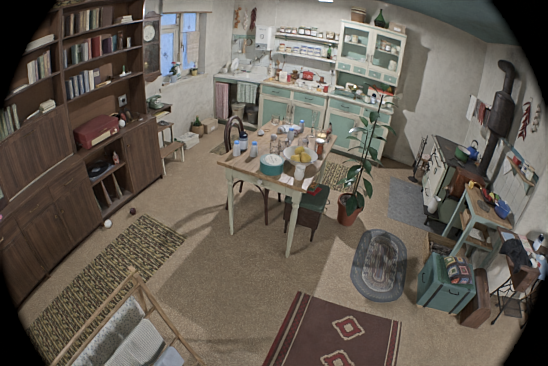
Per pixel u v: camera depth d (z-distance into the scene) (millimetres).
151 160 2652
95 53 1676
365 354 1476
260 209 2677
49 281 1522
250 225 2477
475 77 2622
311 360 1452
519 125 1538
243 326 1640
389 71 3010
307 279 2022
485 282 1573
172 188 2826
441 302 1652
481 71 2517
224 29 3706
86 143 1802
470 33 2253
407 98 3346
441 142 2623
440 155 2316
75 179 1730
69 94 1579
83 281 1649
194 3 2765
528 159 1352
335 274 2076
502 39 1543
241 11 3656
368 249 2319
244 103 4574
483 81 2503
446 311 1671
